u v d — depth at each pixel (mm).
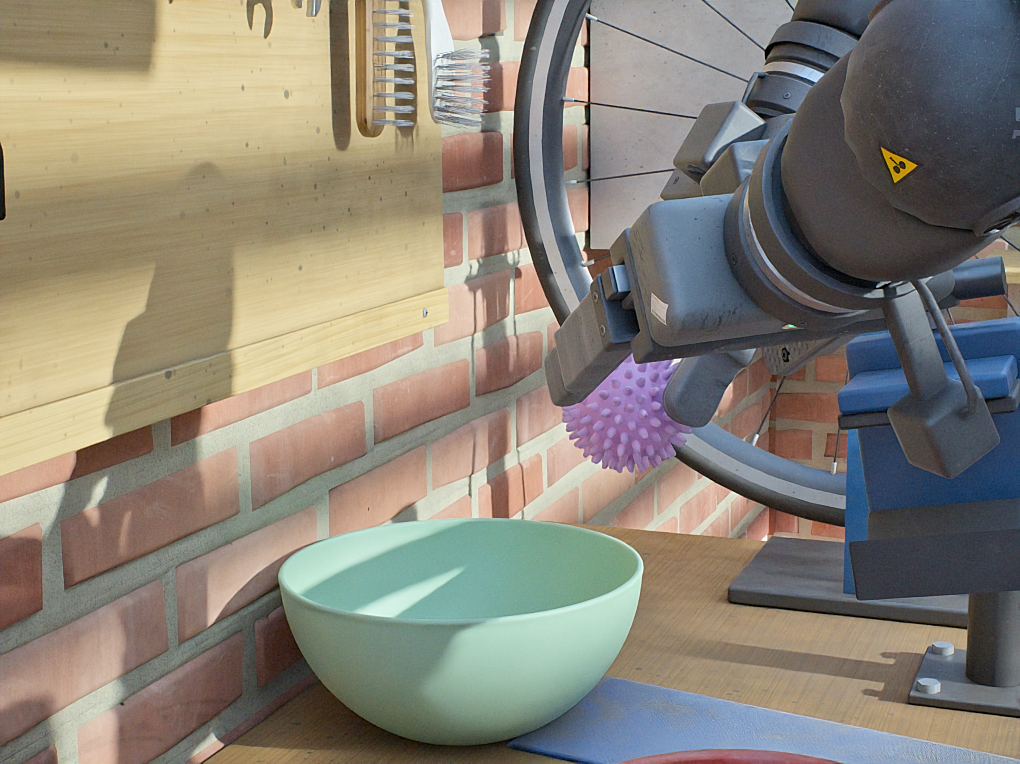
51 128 862
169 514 1025
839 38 772
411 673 1018
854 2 776
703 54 1680
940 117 435
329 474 1232
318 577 1180
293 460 1171
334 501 1242
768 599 1371
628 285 597
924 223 485
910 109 440
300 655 1198
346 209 1185
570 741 1094
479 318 1487
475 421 1500
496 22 1487
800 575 1409
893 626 1324
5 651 888
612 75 1719
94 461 948
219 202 1022
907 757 1061
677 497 2171
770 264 542
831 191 505
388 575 1227
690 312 558
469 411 1485
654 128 1712
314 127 1132
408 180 1281
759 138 774
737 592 1380
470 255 1468
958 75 433
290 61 1096
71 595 940
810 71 775
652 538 1587
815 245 516
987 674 1168
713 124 774
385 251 1249
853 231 502
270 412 1143
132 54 926
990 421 529
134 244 939
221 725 1106
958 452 527
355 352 1202
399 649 1013
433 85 1235
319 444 1207
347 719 1140
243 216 1050
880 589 796
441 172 1340
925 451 531
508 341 1558
